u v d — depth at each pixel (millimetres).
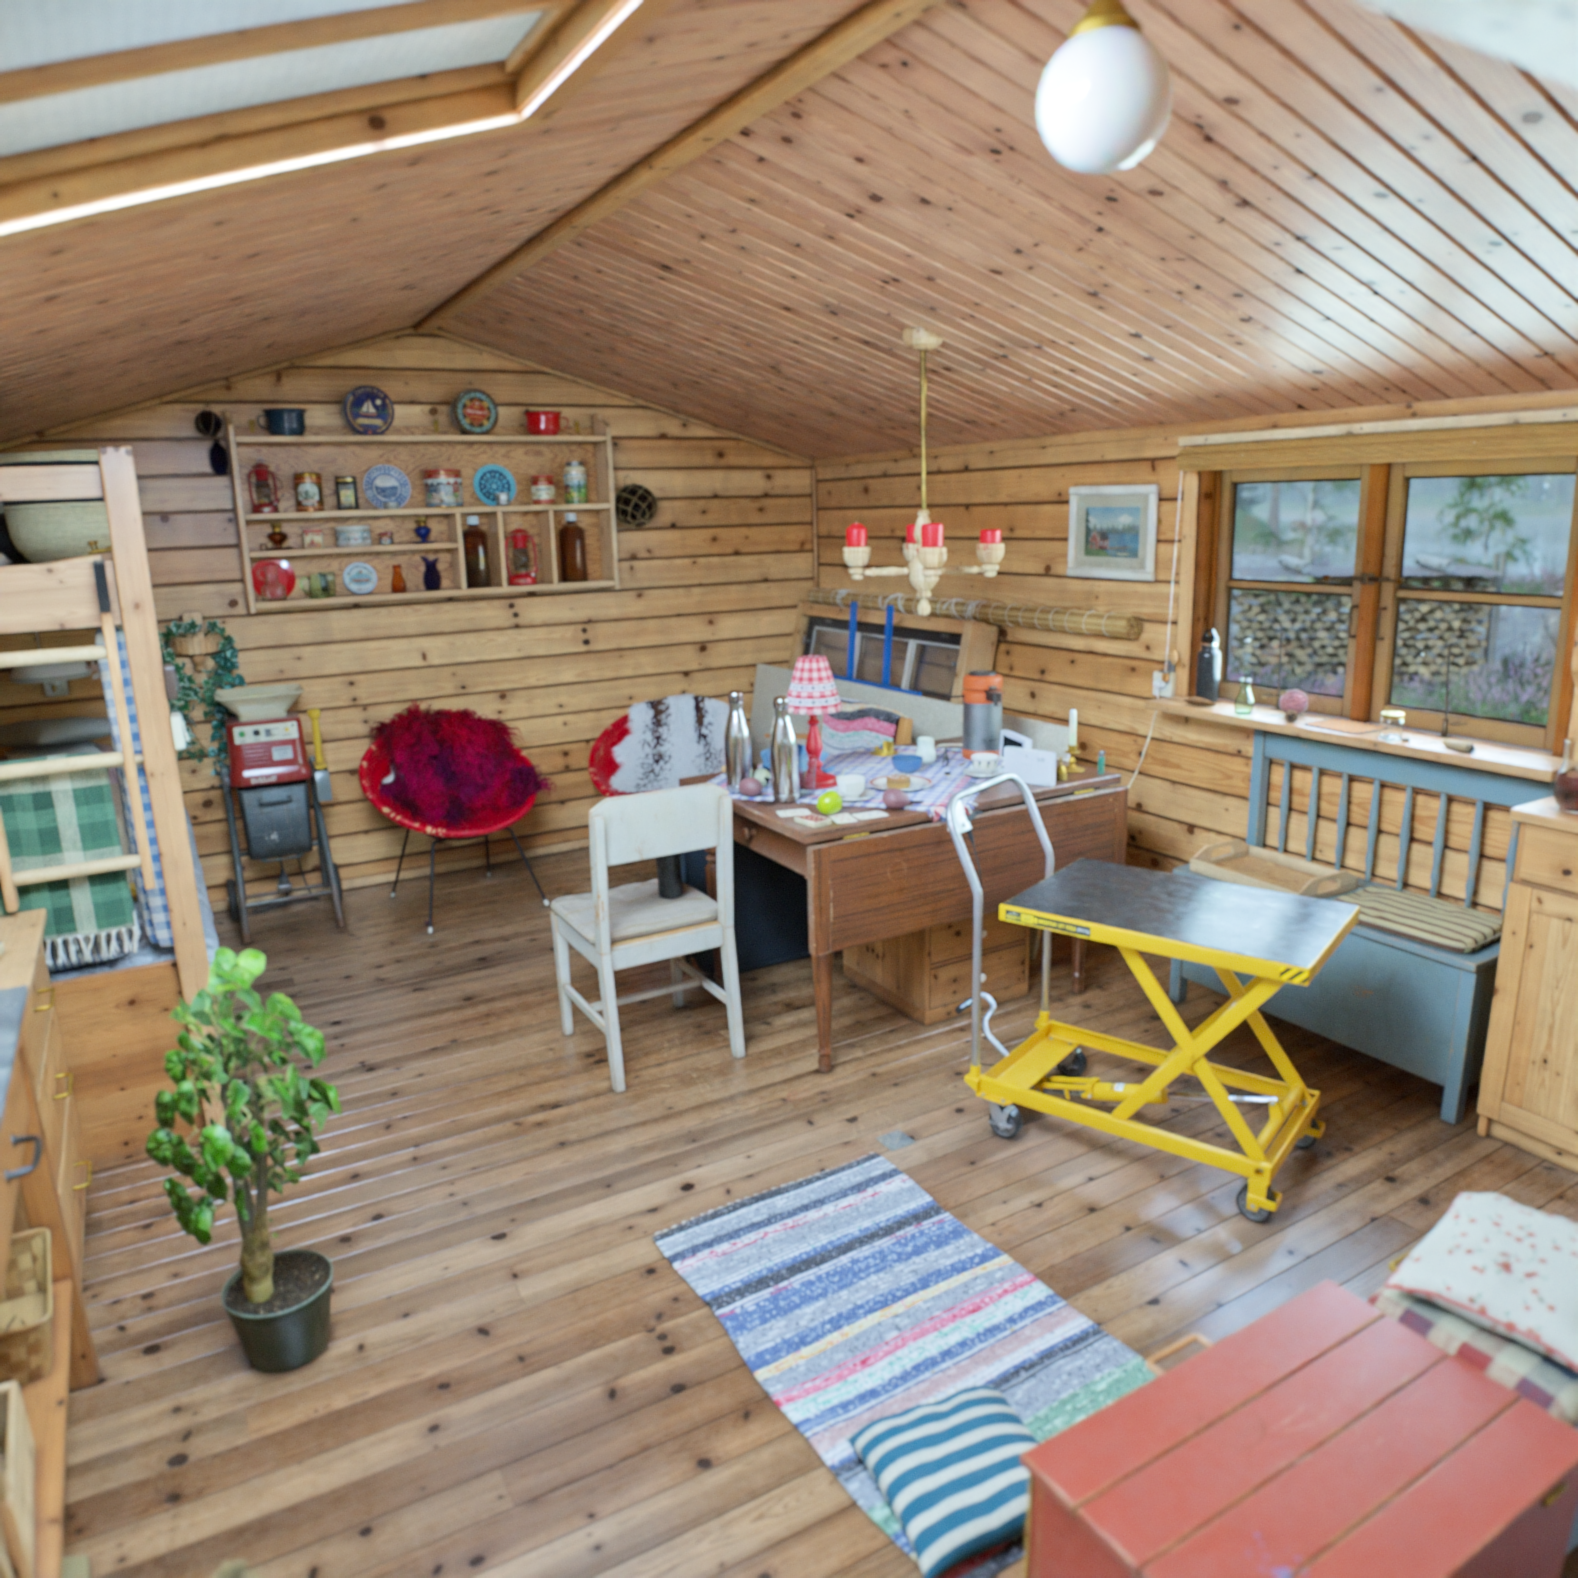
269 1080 2017
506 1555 1717
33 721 3902
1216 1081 2507
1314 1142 2746
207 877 4674
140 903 2849
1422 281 2340
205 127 1588
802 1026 3537
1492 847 3042
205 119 1586
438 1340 2195
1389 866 3320
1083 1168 2726
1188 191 2211
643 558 5401
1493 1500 1286
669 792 3099
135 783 2595
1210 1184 2640
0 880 2543
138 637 2582
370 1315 2268
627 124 2178
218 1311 2281
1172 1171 2698
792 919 4030
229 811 4463
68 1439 1941
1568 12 743
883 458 5217
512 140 2025
